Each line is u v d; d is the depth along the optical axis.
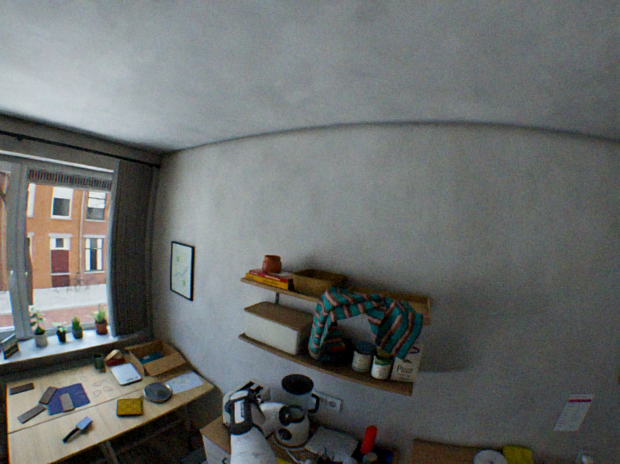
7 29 0.226
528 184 0.689
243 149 1.346
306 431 0.877
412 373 0.736
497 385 0.668
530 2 0.224
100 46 0.441
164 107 0.926
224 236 1.374
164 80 0.700
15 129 0.733
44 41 0.328
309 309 1.093
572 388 0.485
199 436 1.433
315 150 1.126
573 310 0.552
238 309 1.299
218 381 1.374
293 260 1.147
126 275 1.520
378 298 0.726
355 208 1.021
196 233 1.505
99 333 1.353
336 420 0.981
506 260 0.721
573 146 0.580
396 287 0.919
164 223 1.717
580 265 0.556
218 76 0.703
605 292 0.479
